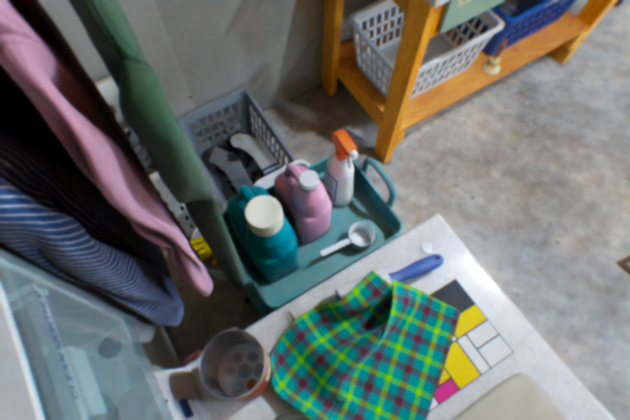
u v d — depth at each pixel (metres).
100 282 0.547
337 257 1.120
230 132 2.105
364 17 1.824
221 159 1.941
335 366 0.743
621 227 1.883
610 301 1.751
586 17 2.064
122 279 0.575
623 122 2.107
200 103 1.876
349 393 0.748
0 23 0.305
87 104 0.396
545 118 2.125
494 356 0.782
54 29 0.616
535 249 1.843
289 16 1.759
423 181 1.985
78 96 0.384
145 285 0.656
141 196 0.470
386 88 1.841
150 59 1.568
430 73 1.777
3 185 0.368
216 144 2.061
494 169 2.008
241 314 1.735
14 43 0.307
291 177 1.033
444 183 1.979
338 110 2.157
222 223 0.640
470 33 2.019
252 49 1.791
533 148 2.054
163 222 0.507
